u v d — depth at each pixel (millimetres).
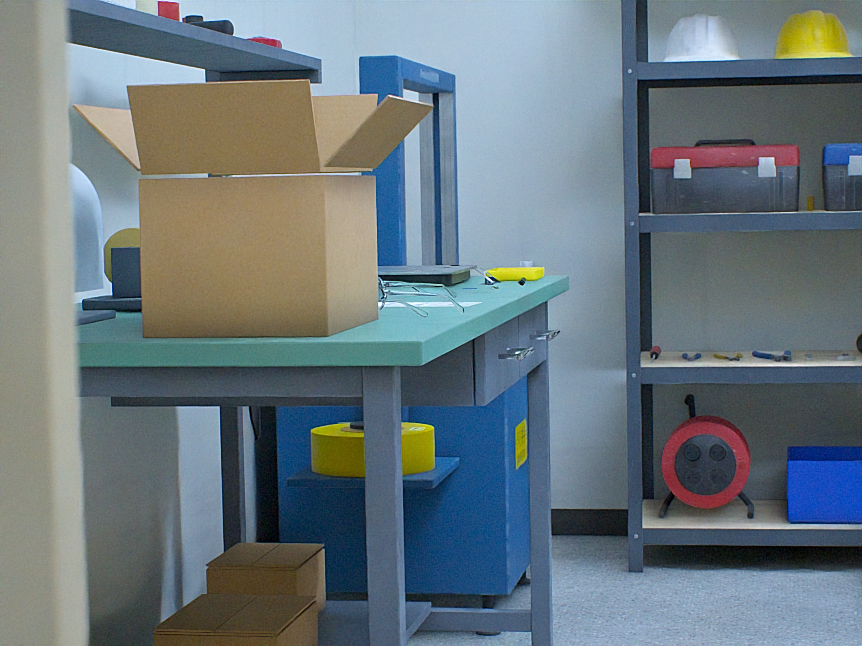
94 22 2855
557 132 5836
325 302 2470
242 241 2482
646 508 5633
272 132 2443
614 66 5794
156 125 2462
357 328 2615
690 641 4504
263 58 3707
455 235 5244
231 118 2442
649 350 5772
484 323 2887
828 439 5765
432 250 5251
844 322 5734
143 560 3910
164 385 2473
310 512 4624
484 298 3264
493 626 4061
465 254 5907
